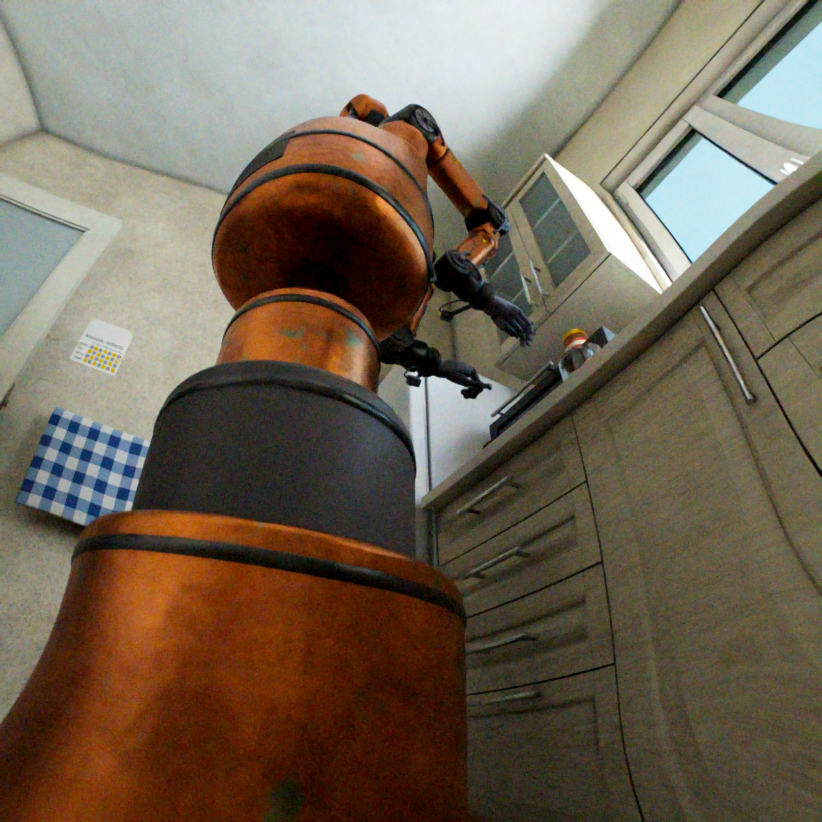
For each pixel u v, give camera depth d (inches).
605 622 23.25
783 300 18.35
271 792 7.33
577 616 25.52
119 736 7.51
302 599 10.42
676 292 23.78
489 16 62.91
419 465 47.62
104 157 79.93
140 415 57.72
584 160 75.90
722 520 18.76
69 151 75.52
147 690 8.11
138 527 10.87
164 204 81.64
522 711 25.89
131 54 65.85
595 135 74.01
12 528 40.31
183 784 7.05
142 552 10.36
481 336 93.49
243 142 83.24
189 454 14.40
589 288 51.81
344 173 24.49
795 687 13.88
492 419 57.71
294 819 7.19
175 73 68.83
